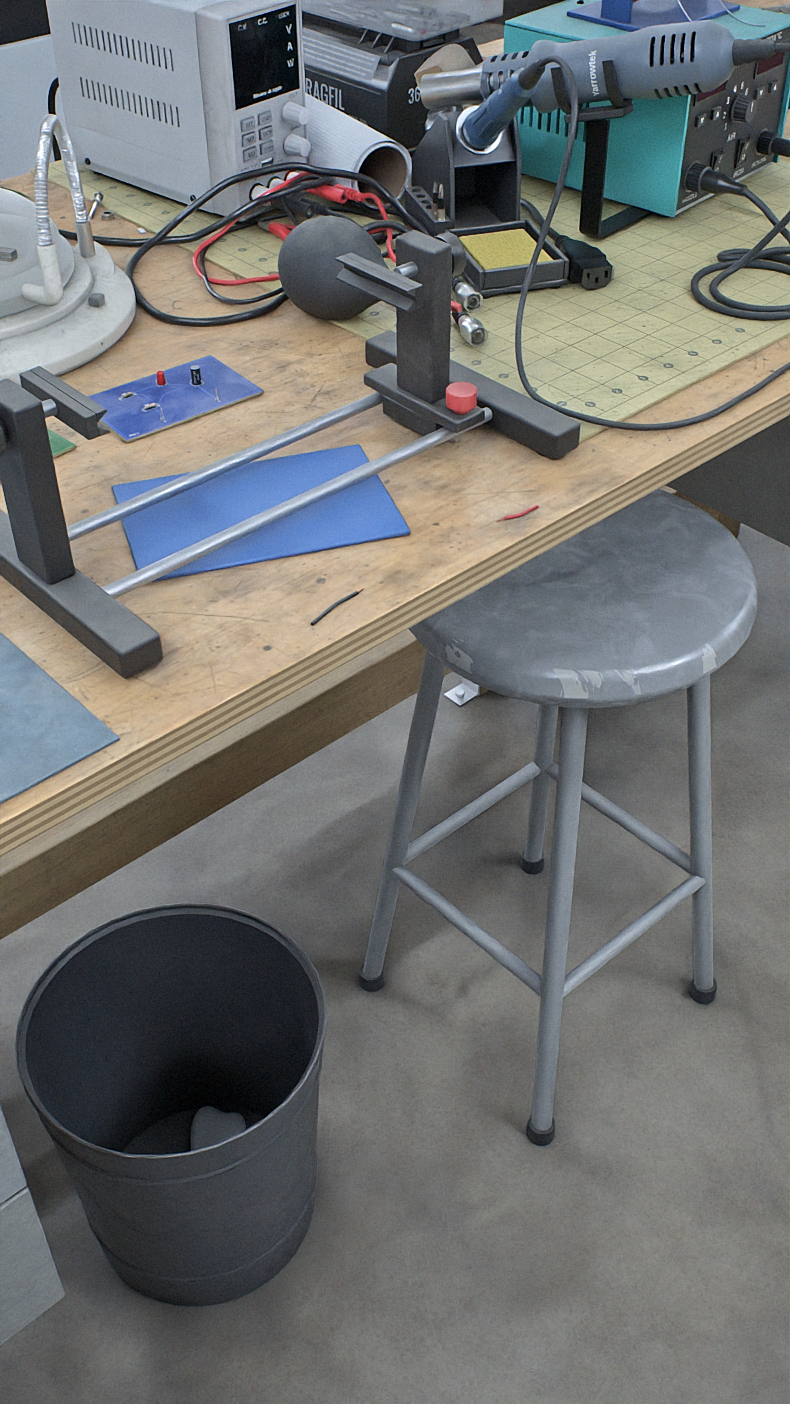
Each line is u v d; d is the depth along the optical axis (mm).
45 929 1665
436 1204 1389
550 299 982
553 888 1259
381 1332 1292
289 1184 1243
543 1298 1315
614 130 1074
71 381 901
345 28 1207
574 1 1133
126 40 1059
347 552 750
